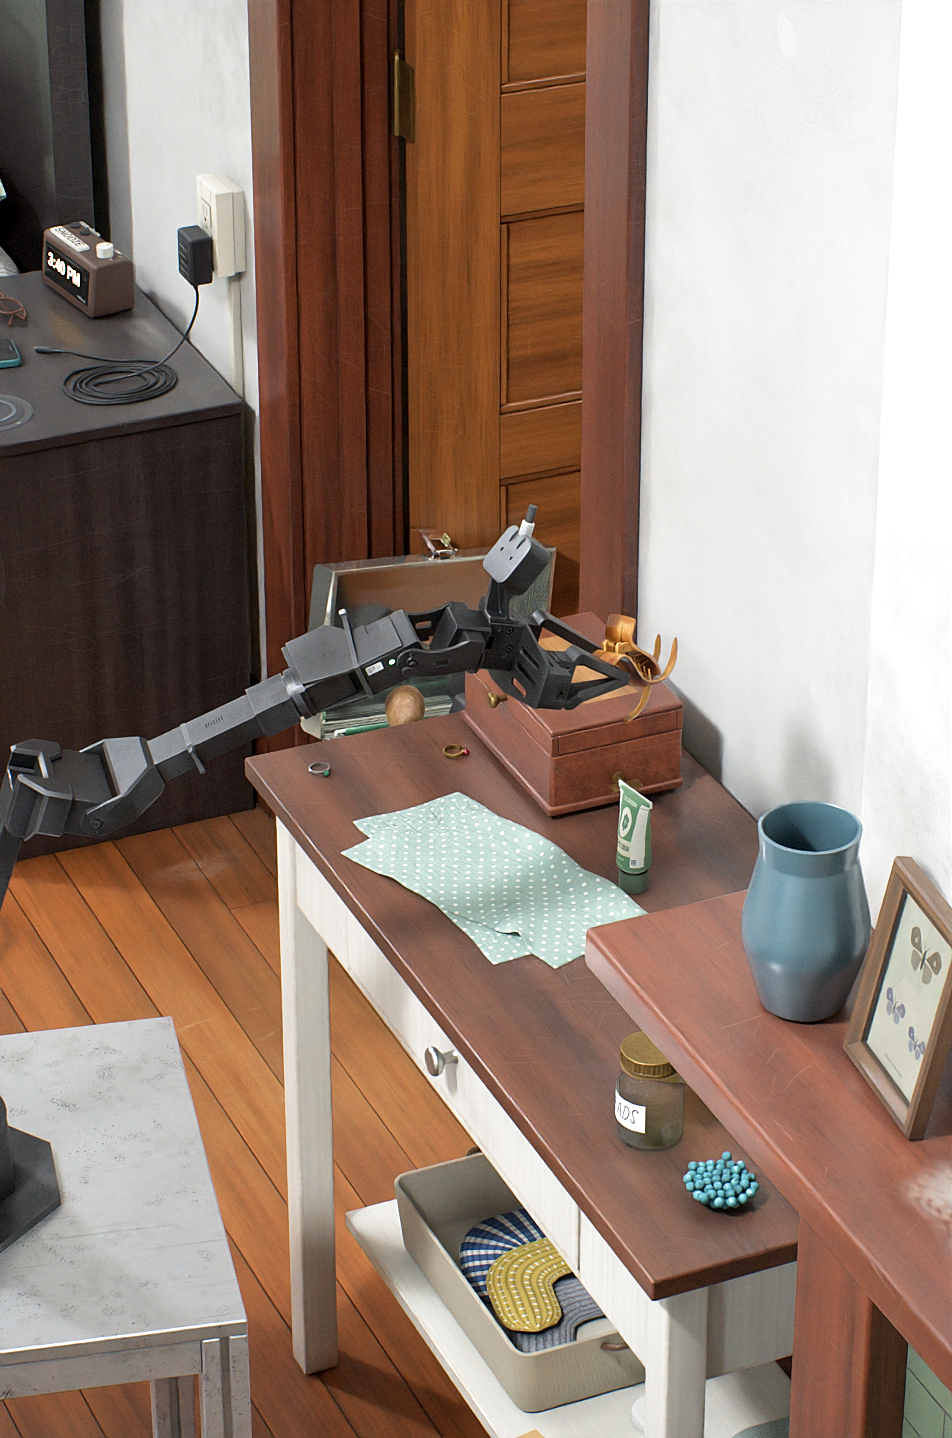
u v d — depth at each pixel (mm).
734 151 3700
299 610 5115
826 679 3740
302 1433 4238
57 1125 3619
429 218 4872
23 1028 4919
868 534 3600
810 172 3565
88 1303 3387
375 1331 4395
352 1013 4957
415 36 4756
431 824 3884
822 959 2839
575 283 5021
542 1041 3555
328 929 3954
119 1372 3368
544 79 4861
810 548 3716
